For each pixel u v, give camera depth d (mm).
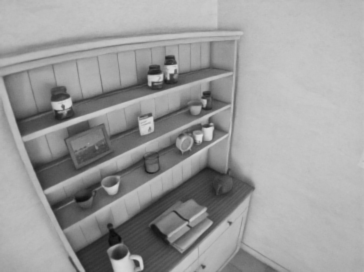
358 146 1050
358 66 929
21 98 717
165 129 1124
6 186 776
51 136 847
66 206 927
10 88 677
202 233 1234
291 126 1312
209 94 1318
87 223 1108
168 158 1277
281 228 1625
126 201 1276
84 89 896
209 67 1460
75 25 805
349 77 980
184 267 1193
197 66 1371
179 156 1294
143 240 1197
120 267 908
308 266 1536
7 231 812
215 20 1403
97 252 1112
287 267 1704
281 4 1089
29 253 916
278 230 1653
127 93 962
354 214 1163
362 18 833
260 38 1255
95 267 1028
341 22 912
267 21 1184
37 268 966
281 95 1291
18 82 693
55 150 876
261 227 1777
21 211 848
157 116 1255
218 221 1314
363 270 1186
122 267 911
